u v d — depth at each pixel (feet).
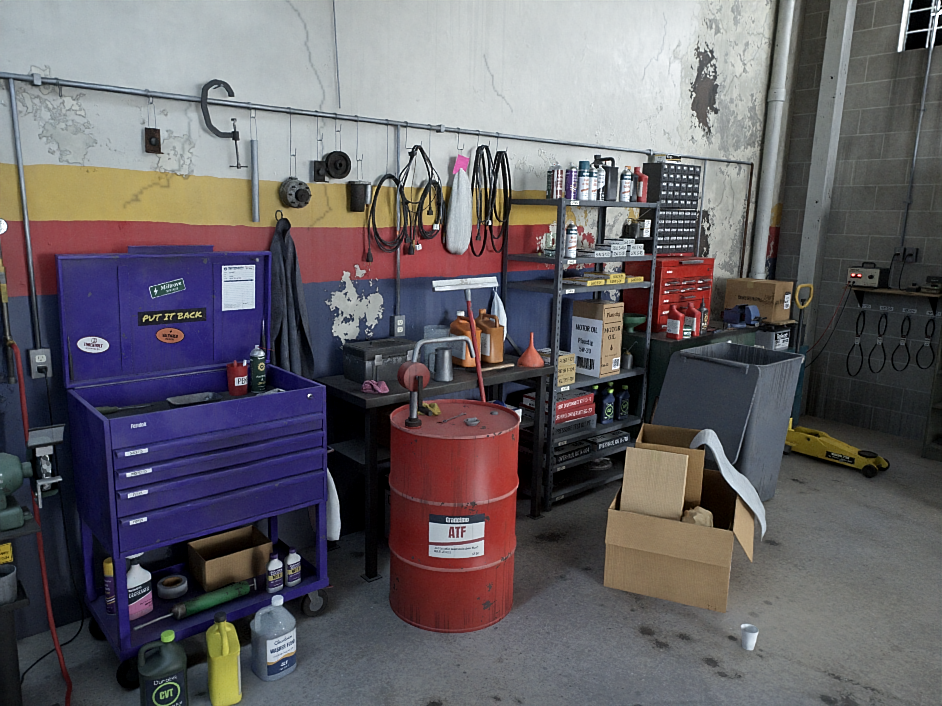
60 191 9.194
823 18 20.050
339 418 12.478
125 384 9.549
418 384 9.760
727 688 9.070
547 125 14.591
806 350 19.467
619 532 11.060
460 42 12.852
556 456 14.243
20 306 9.116
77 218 9.366
